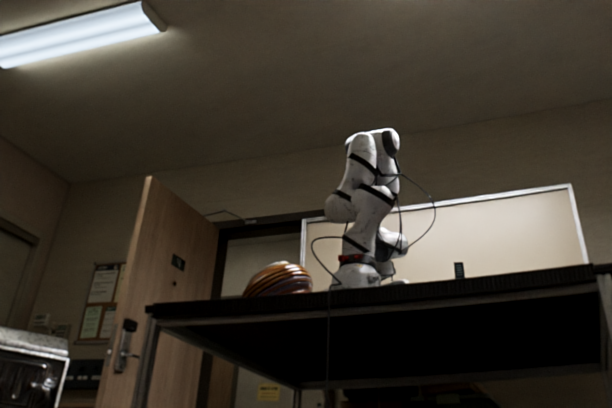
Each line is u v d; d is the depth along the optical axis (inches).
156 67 152.73
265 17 137.68
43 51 144.00
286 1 133.60
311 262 127.69
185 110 167.56
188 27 140.74
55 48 143.01
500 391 125.61
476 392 111.93
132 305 130.87
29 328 173.21
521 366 99.35
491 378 101.13
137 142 181.81
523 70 151.40
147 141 181.17
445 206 126.22
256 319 72.39
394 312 74.00
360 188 83.81
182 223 156.73
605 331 77.57
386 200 80.92
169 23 139.78
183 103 164.92
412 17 136.94
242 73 153.92
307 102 163.33
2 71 155.66
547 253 113.29
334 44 144.56
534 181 153.42
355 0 133.03
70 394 155.87
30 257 182.28
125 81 157.69
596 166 150.37
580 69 150.89
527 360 95.72
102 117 171.50
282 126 172.84
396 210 128.39
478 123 169.59
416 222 126.02
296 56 148.27
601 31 139.75
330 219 83.55
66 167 195.87
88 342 163.57
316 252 128.82
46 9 136.81
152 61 150.87
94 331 165.39
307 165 179.30
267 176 181.35
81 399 154.05
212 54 148.25
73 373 157.17
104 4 135.22
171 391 136.14
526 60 148.31
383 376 106.04
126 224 186.61
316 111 166.60
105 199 195.83
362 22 138.47
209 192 184.39
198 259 159.85
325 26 139.70
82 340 164.76
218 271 171.60
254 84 157.46
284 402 199.11
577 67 150.27
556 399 121.18
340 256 76.71
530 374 99.58
